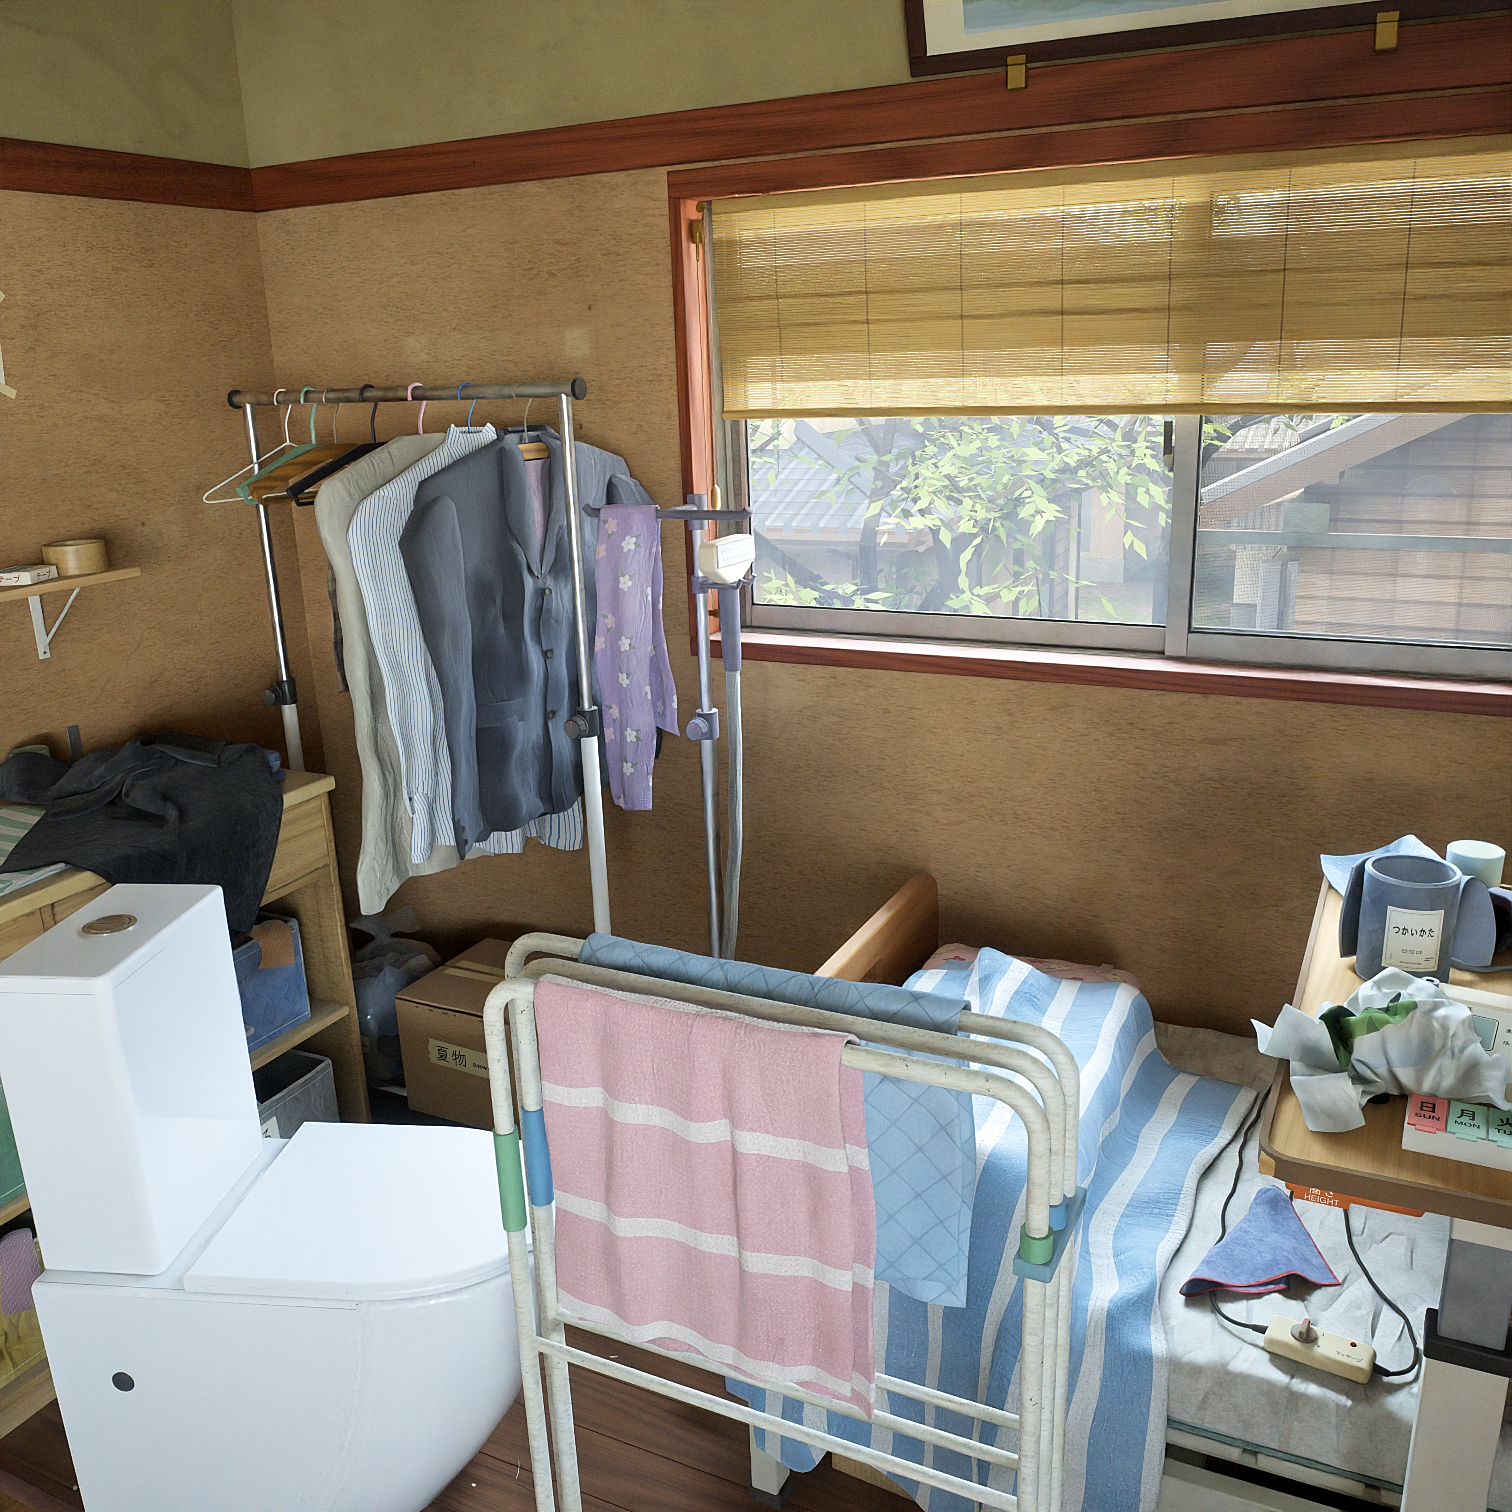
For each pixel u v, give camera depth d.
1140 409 2.126
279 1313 1.647
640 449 2.518
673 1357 1.361
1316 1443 1.455
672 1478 1.860
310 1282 1.630
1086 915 2.377
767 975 1.235
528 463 2.276
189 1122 1.755
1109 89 1.980
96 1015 1.582
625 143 2.341
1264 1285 1.610
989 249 2.153
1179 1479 1.507
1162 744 2.235
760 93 2.235
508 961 1.372
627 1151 1.223
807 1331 1.202
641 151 2.332
